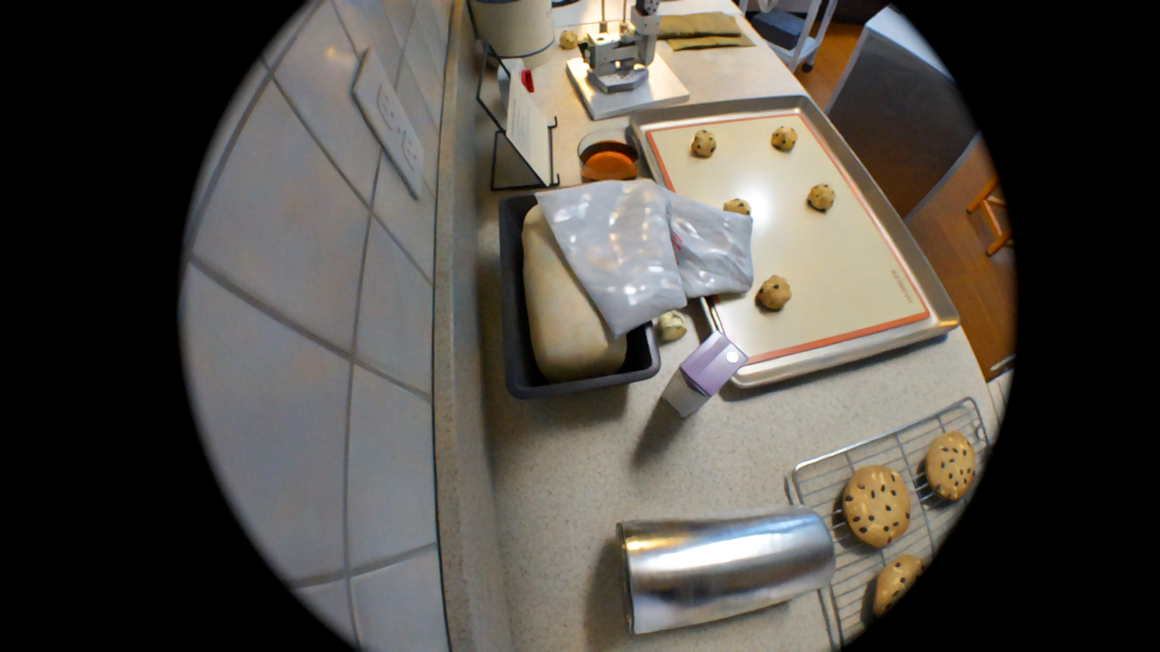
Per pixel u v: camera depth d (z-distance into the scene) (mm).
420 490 243
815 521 279
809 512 289
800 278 450
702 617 248
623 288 341
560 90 638
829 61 2258
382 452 208
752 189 517
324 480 153
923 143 1015
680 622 247
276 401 135
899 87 960
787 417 381
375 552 176
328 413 167
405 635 175
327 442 162
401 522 209
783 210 499
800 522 279
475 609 240
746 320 427
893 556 311
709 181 525
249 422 118
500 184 538
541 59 664
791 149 555
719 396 393
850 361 382
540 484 358
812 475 354
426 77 414
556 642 295
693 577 250
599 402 393
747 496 348
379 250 250
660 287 348
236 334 120
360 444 188
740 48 700
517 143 464
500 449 374
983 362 1304
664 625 246
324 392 168
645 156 523
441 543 250
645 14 529
